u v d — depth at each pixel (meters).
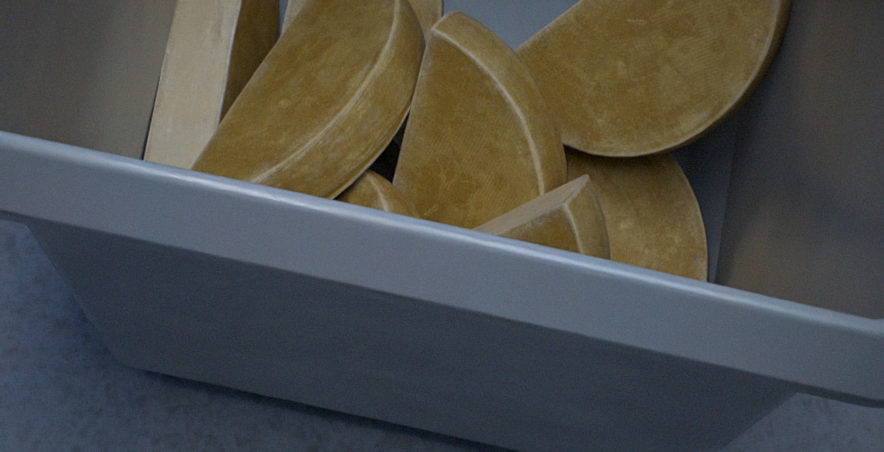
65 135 0.745
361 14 0.884
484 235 0.596
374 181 0.856
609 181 0.902
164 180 0.597
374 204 0.848
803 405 0.943
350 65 0.861
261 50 0.932
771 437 0.939
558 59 0.873
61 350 0.938
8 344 0.938
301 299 0.716
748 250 0.843
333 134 0.843
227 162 0.860
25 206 0.606
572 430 0.826
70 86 0.739
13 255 0.948
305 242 0.601
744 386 0.697
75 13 0.726
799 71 0.807
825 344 0.596
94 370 0.936
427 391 0.817
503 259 0.596
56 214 0.606
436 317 0.701
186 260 0.696
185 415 0.933
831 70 0.748
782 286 0.765
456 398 0.817
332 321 0.738
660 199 0.904
